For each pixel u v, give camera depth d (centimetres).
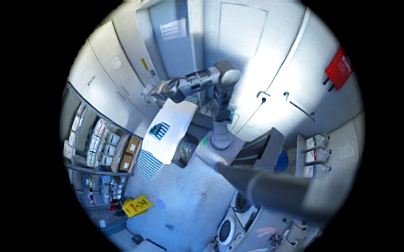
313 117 38.4
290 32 11.7
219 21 21.8
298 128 63.1
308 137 63.2
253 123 93.1
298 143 63.3
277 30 15.0
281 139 31.2
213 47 38.0
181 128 70.9
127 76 64.5
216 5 12.6
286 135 83.1
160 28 25.5
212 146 62.5
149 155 60.4
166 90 25.3
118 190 75.3
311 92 29.7
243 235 35.7
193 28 22.3
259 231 30.2
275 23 12.2
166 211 98.0
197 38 29.4
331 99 18.6
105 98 44.9
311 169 40.9
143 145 63.0
